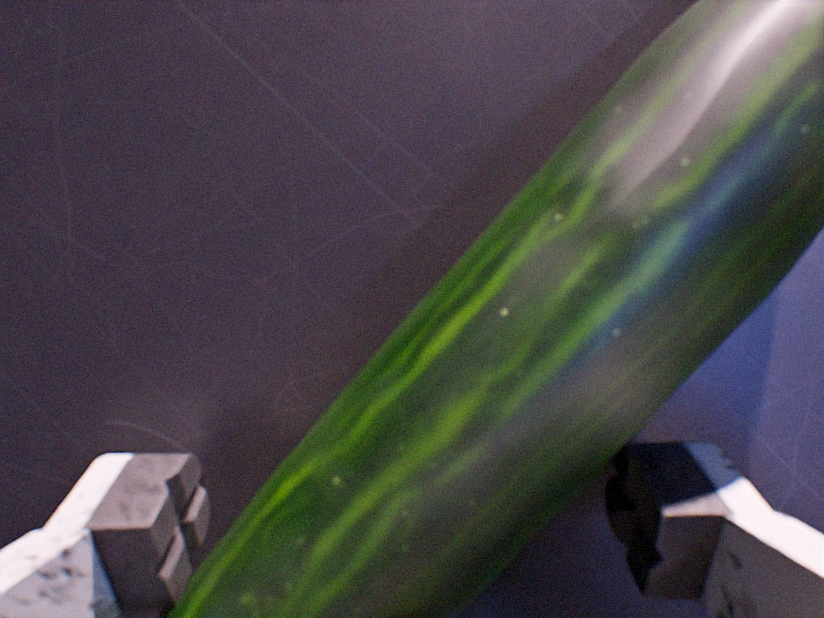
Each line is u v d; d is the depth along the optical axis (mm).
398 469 68
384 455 69
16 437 106
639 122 70
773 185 65
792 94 64
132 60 103
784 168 65
